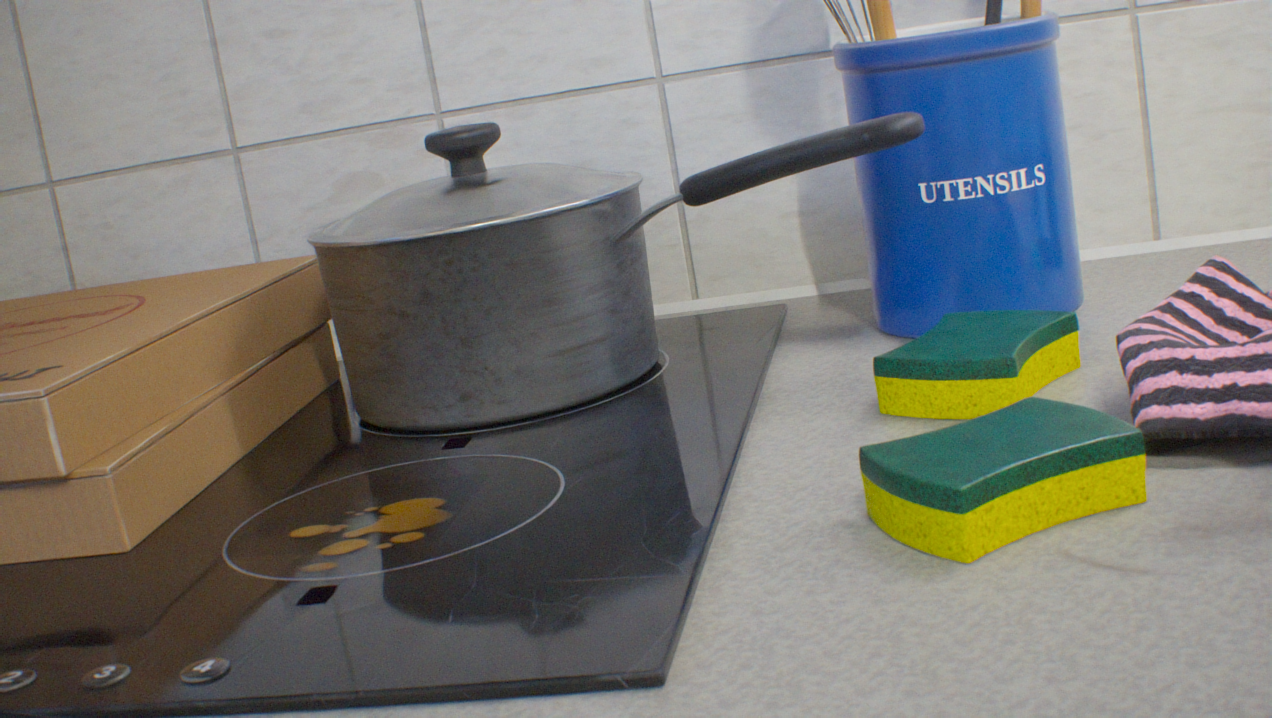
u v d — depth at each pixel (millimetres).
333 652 506
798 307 947
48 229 1058
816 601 498
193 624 552
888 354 687
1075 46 916
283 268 875
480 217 743
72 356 699
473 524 616
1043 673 419
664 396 765
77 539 655
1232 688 390
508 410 759
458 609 527
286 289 862
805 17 939
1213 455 564
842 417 699
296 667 498
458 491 664
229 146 1020
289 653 511
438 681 469
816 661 453
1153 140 922
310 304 890
